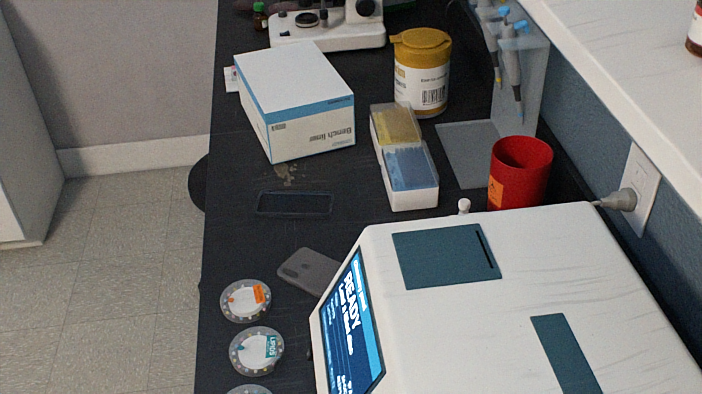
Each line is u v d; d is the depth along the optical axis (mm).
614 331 650
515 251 742
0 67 2314
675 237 858
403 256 738
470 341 648
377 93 1525
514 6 1347
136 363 2070
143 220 2606
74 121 2695
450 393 603
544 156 1130
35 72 2544
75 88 2606
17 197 2335
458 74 1579
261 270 1095
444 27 1781
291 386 917
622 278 704
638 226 938
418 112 1421
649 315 664
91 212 2657
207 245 1147
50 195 2649
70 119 2687
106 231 2563
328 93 1295
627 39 468
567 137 1159
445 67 1376
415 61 1347
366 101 1499
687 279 841
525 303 683
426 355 637
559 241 752
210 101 2717
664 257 889
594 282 702
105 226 2587
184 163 2872
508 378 613
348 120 1324
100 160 2809
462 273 714
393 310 682
